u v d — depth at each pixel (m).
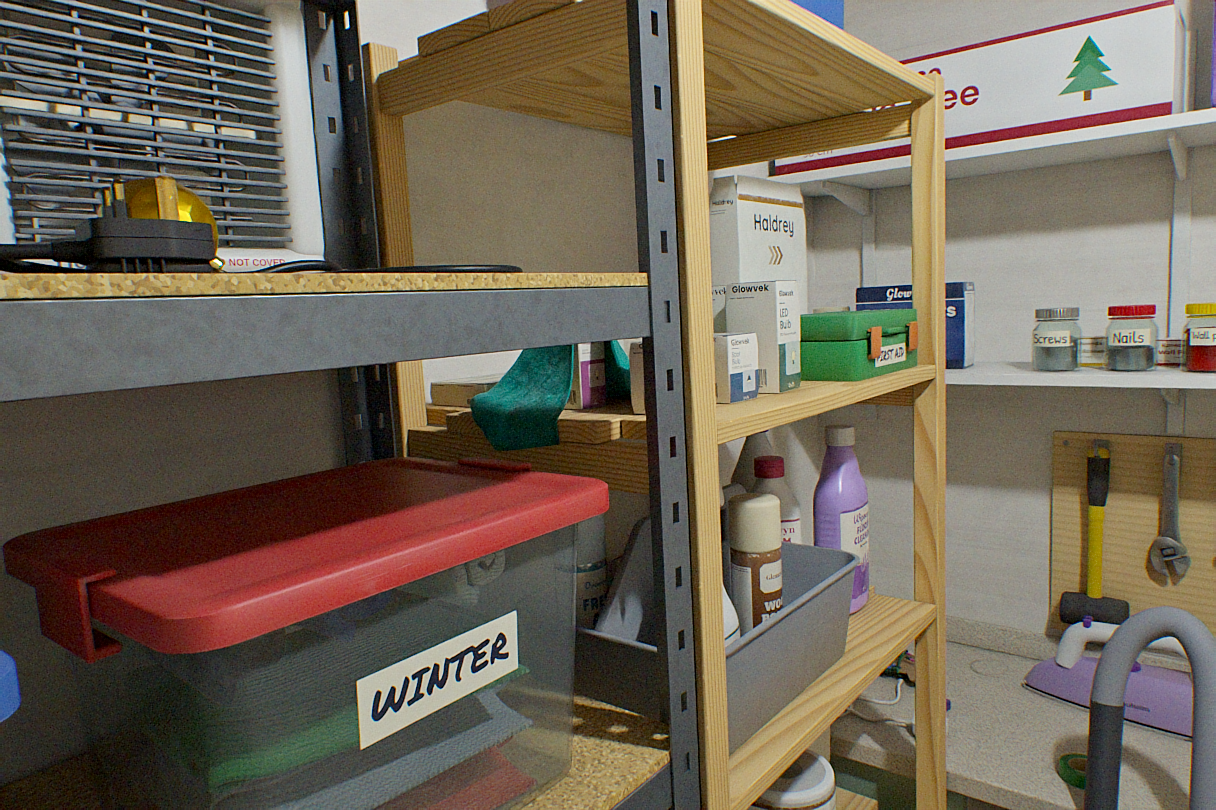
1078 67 1.208
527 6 0.684
